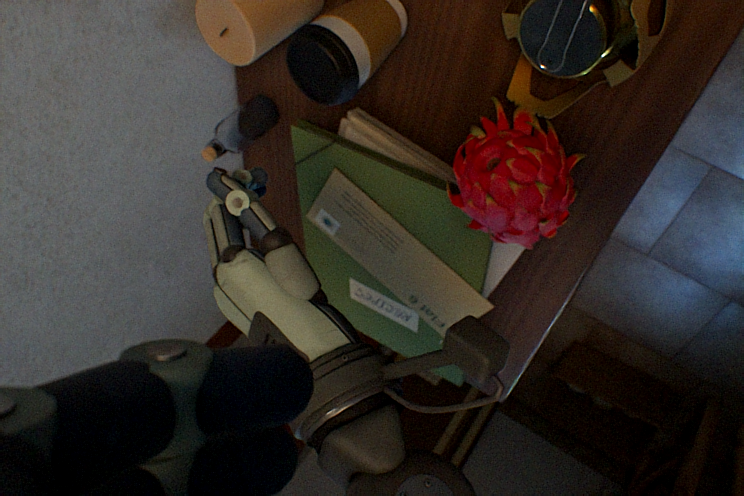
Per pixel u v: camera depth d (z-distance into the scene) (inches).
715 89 50.68
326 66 18.84
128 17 22.51
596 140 20.22
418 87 22.94
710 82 50.58
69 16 20.43
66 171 23.66
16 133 20.95
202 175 31.47
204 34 21.55
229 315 14.24
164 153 28.06
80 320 28.94
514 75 18.16
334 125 26.88
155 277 32.48
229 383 3.23
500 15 19.29
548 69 16.93
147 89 25.14
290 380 3.35
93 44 21.80
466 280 25.92
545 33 16.36
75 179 24.26
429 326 29.76
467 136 23.13
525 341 29.13
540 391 91.86
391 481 11.50
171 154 28.52
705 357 69.71
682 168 56.72
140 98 25.06
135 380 2.92
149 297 32.95
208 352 3.30
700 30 16.39
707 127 53.03
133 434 2.81
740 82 49.29
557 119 20.53
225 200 13.72
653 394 74.39
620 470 91.57
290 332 13.06
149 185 28.29
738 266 59.98
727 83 49.88
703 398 74.02
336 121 26.64
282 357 3.40
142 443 2.86
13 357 26.33
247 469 3.57
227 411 3.22
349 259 29.91
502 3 19.00
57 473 2.53
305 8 21.89
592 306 74.50
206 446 3.57
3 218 22.25
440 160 24.69
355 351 12.86
